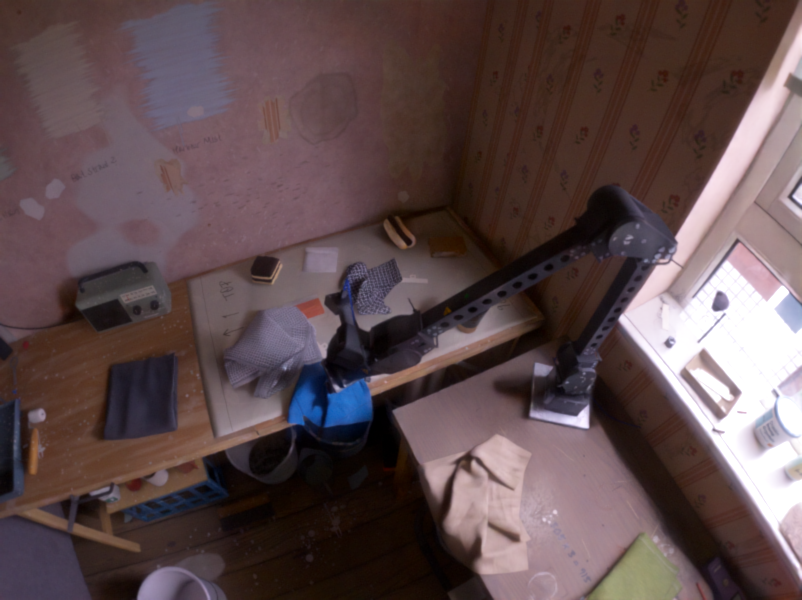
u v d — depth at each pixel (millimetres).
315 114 940
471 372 1730
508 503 762
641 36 551
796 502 550
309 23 748
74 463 717
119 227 889
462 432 867
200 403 859
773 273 631
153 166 827
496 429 875
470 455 803
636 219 445
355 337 673
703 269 793
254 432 839
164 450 776
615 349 908
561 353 794
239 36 701
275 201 1087
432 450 836
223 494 1399
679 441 770
